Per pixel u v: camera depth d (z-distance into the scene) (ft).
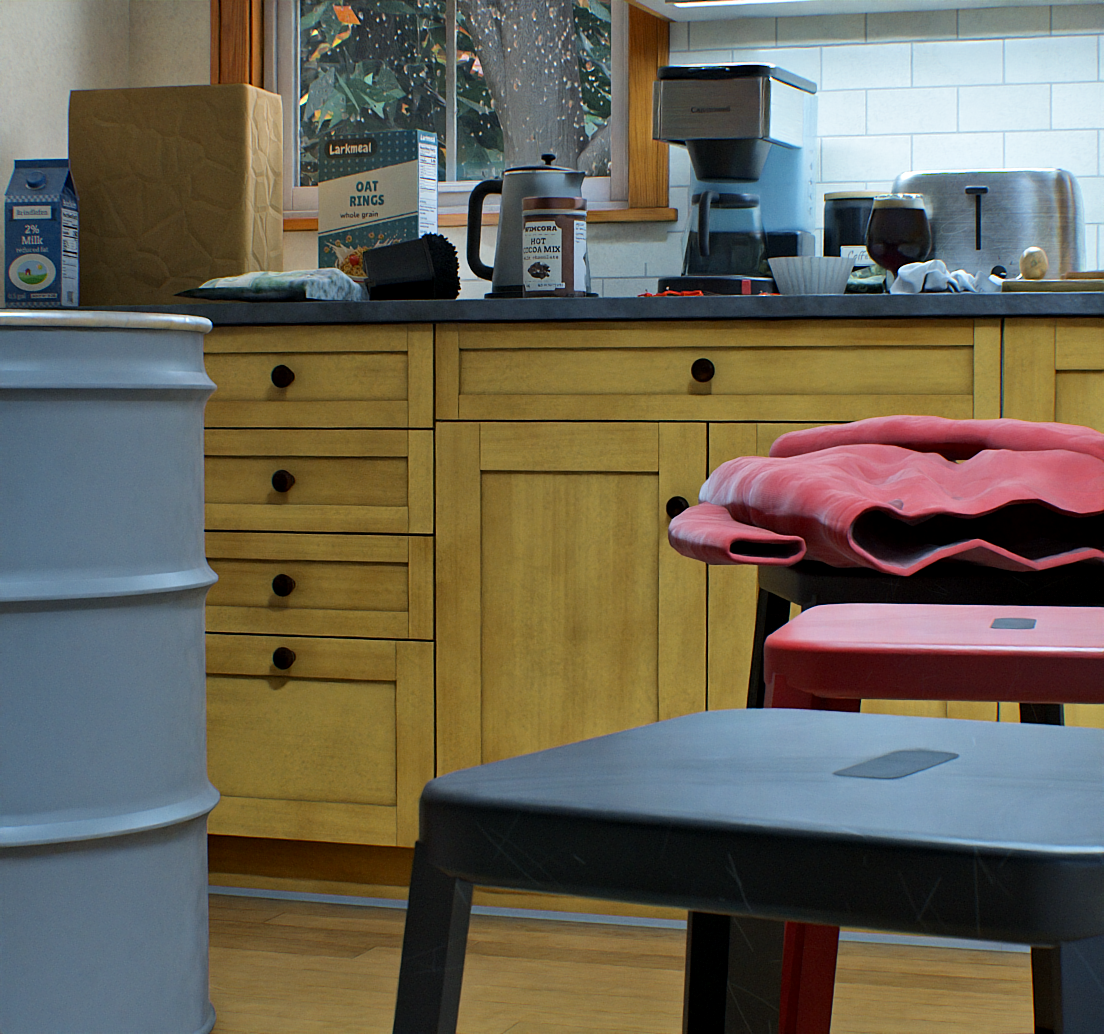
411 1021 2.598
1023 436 6.316
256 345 12.169
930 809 2.450
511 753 11.854
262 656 12.241
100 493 9.049
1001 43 12.844
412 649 11.970
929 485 5.974
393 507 11.967
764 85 12.072
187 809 9.477
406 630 11.976
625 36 13.695
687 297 11.348
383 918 12.040
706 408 11.422
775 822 2.388
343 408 12.030
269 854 12.520
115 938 9.166
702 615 11.476
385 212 13.231
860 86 13.105
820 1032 5.139
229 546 12.272
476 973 10.871
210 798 9.749
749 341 11.338
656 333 11.484
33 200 12.688
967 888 2.278
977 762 2.773
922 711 11.180
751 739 2.969
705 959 3.298
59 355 8.911
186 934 9.556
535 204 11.842
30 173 12.748
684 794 2.549
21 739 8.896
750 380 11.372
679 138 12.254
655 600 11.576
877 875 2.322
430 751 11.965
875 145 13.095
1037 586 6.032
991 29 12.858
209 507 12.298
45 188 12.712
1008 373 10.950
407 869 12.270
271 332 12.138
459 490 11.848
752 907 2.391
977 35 12.884
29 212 12.693
